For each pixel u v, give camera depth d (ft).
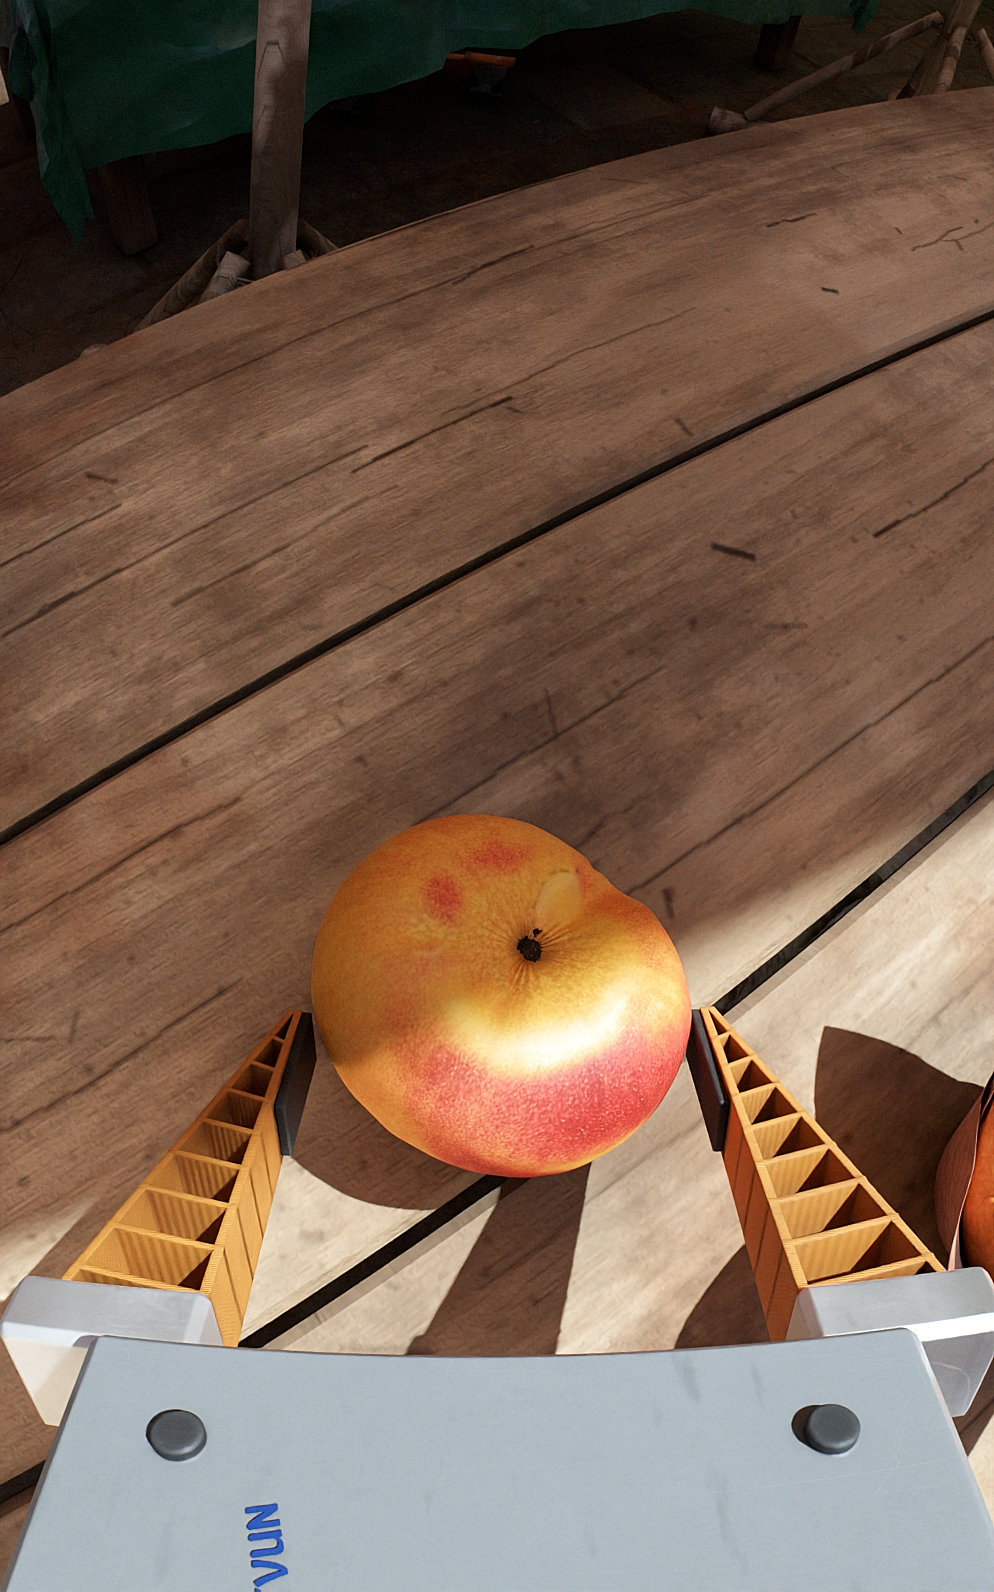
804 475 1.055
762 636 0.960
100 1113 0.730
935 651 0.974
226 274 2.776
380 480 1.002
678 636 0.951
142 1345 0.335
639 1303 0.706
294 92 2.338
